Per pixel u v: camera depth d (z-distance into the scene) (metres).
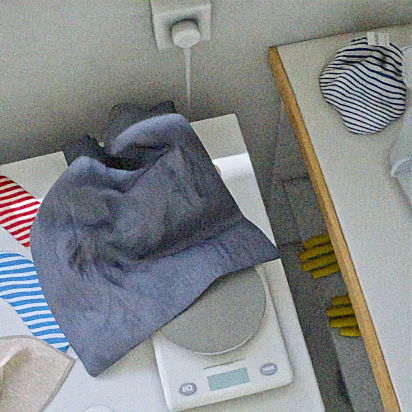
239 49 1.200
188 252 1.013
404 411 0.944
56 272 1.028
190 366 0.970
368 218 1.068
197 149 1.058
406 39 1.211
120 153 1.087
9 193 1.117
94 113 1.263
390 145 1.121
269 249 1.018
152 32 1.111
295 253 1.923
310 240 1.535
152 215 1.027
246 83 1.291
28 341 1.017
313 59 1.194
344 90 1.118
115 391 0.987
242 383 0.959
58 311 1.024
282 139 1.449
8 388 0.988
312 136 1.130
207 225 1.071
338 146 1.121
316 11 1.154
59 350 1.009
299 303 1.864
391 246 1.048
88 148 1.101
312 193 1.594
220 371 0.966
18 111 1.203
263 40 1.192
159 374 0.997
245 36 1.172
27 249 1.080
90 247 1.041
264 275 1.030
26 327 1.028
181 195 1.038
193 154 1.049
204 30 1.077
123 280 1.016
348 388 1.409
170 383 0.961
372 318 1.004
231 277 1.002
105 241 1.044
